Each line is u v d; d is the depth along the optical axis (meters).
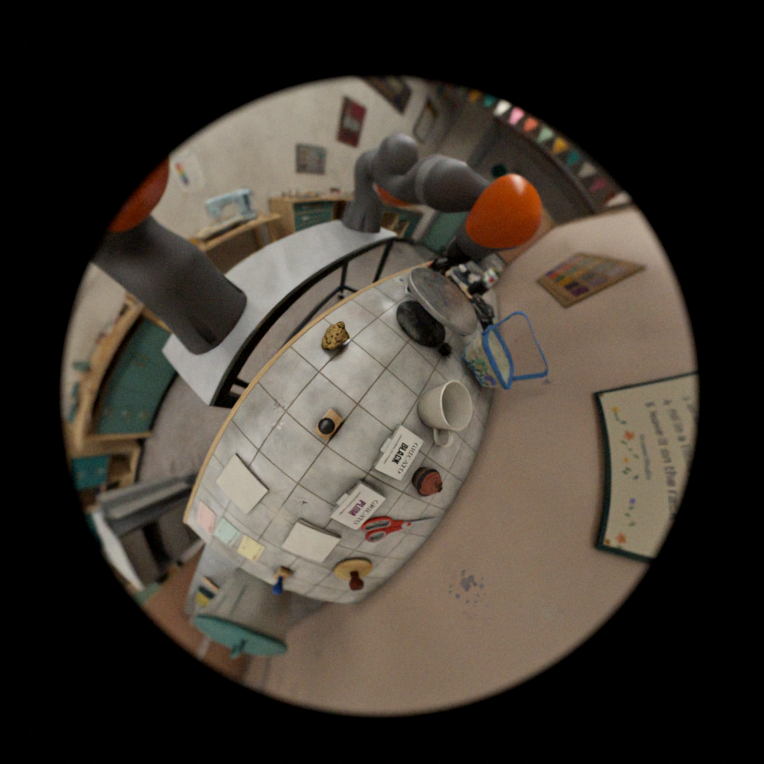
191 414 0.565
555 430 0.153
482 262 0.908
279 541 0.144
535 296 0.362
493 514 0.174
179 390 0.509
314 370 0.241
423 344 0.324
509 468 0.218
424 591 0.112
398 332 0.317
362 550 0.194
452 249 0.203
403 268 1.786
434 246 2.358
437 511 0.269
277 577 0.094
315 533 0.168
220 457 0.144
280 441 0.199
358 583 0.124
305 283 0.292
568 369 0.158
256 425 0.188
